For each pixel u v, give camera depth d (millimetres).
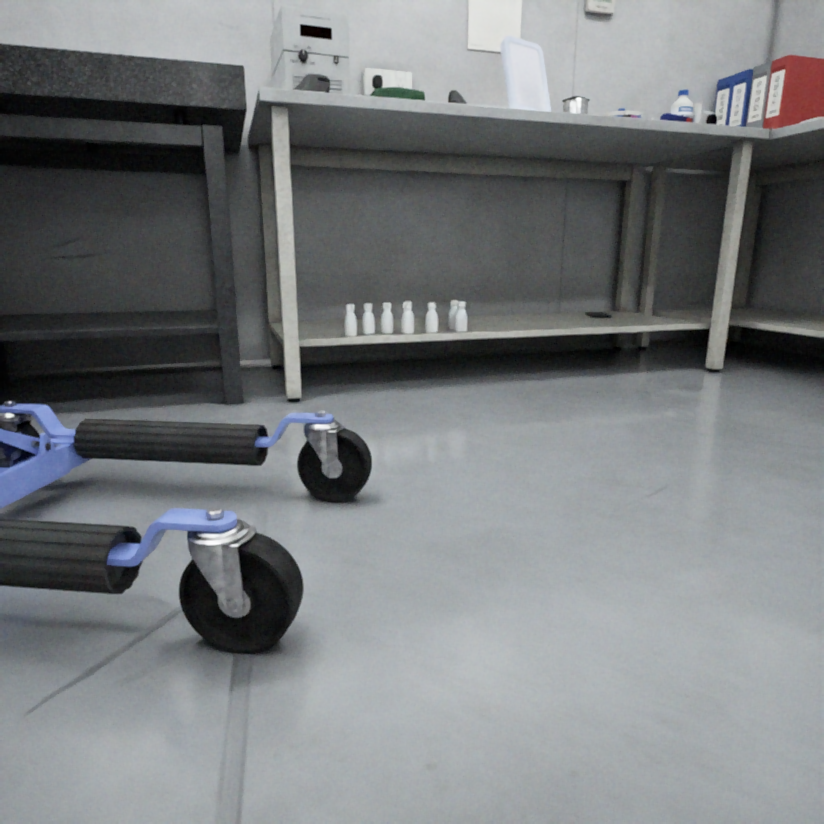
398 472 1120
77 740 499
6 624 656
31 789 453
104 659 599
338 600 702
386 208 2220
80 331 1483
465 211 2315
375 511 948
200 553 570
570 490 1034
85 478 1090
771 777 463
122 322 1668
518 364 2253
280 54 1676
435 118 1610
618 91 2386
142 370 2093
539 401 1673
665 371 2114
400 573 762
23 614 675
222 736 503
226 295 1565
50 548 594
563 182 2409
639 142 1946
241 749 489
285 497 1004
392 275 2289
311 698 546
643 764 475
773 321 2161
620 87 2385
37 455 927
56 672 580
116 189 1941
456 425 1434
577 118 1678
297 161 2023
